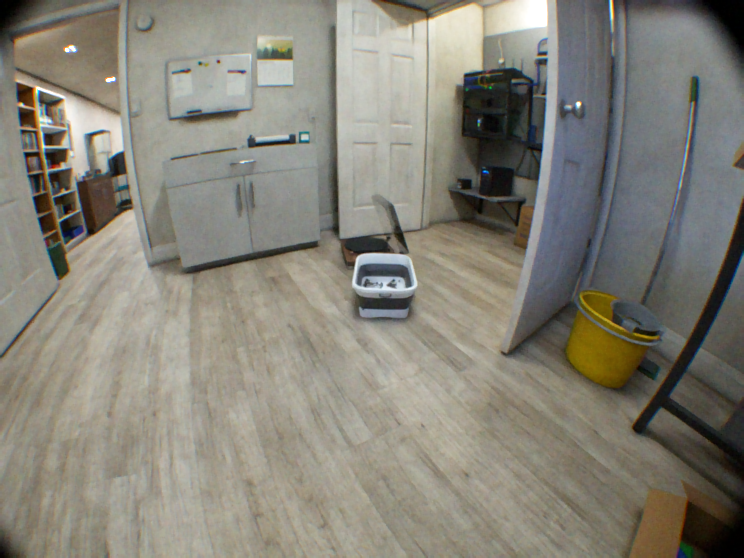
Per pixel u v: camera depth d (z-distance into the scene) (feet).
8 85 2.515
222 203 5.510
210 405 2.782
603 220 3.754
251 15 4.889
